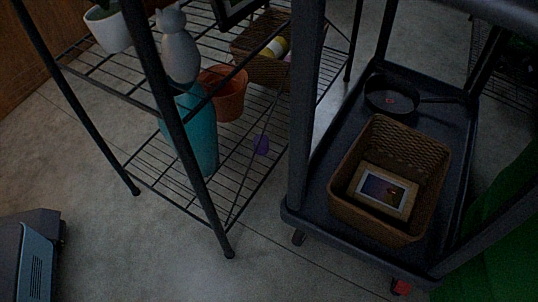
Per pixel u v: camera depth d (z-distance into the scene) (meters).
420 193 0.785
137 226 0.964
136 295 0.823
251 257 0.893
